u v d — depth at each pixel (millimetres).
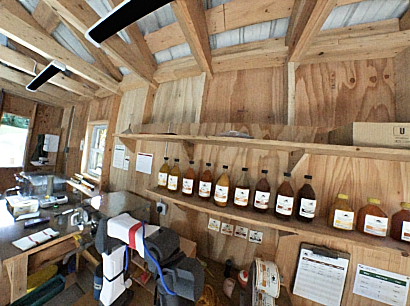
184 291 184
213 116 834
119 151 1199
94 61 1175
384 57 487
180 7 408
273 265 395
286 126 574
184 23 470
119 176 1170
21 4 800
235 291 472
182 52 928
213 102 843
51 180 1042
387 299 361
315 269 454
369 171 428
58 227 680
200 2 578
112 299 293
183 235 737
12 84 1258
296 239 511
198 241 696
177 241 256
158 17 749
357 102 528
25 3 790
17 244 501
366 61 519
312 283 452
